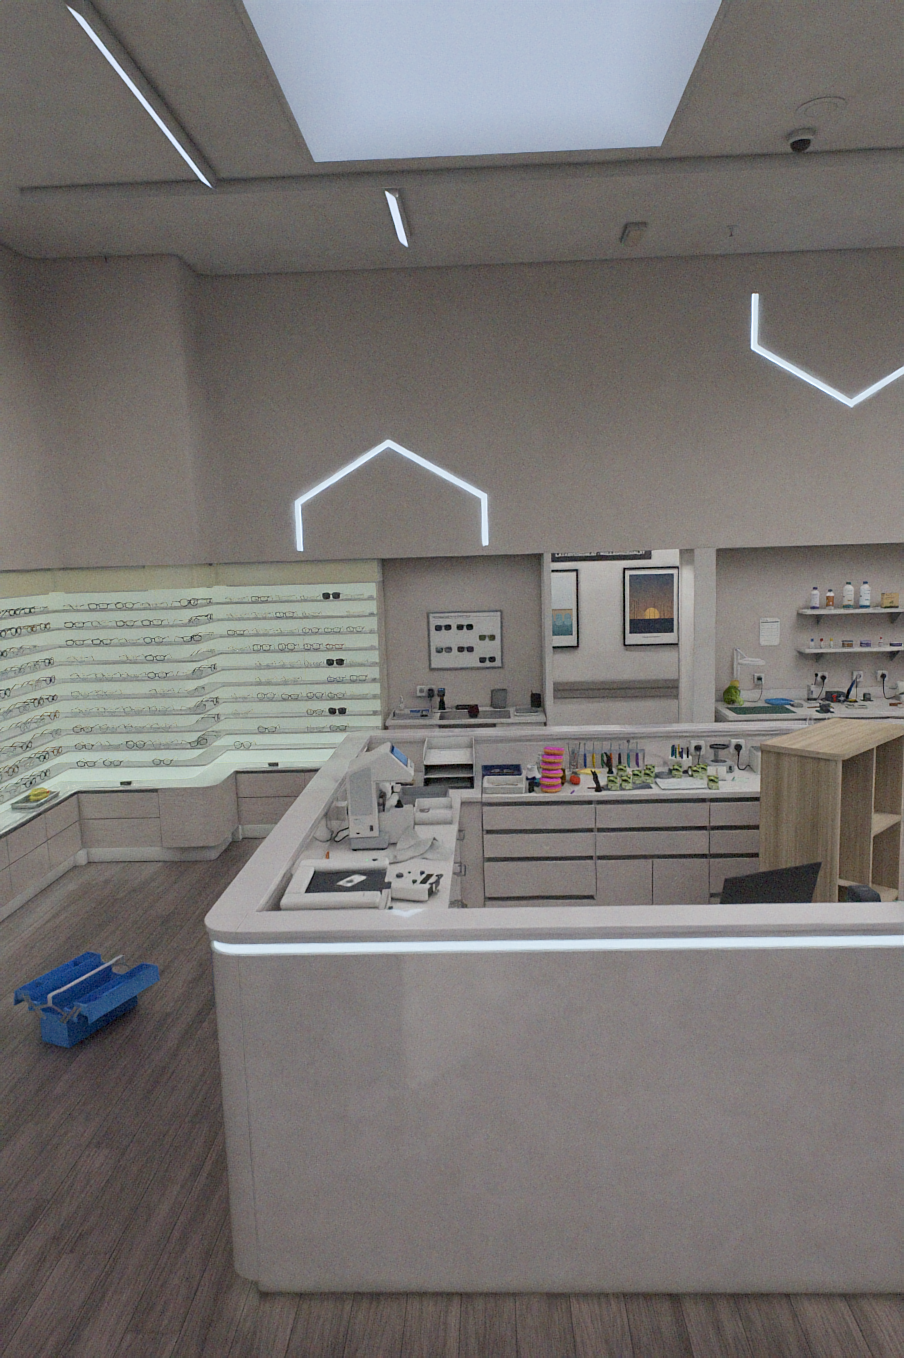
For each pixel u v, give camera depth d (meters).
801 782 3.546
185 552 5.974
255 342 6.237
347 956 2.367
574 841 4.396
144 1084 3.622
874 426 6.177
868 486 6.233
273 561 6.457
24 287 5.705
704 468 6.253
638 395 6.201
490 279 6.128
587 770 4.778
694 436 6.226
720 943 2.340
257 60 3.525
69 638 6.289
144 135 4.117
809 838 3.549
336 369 6.244
